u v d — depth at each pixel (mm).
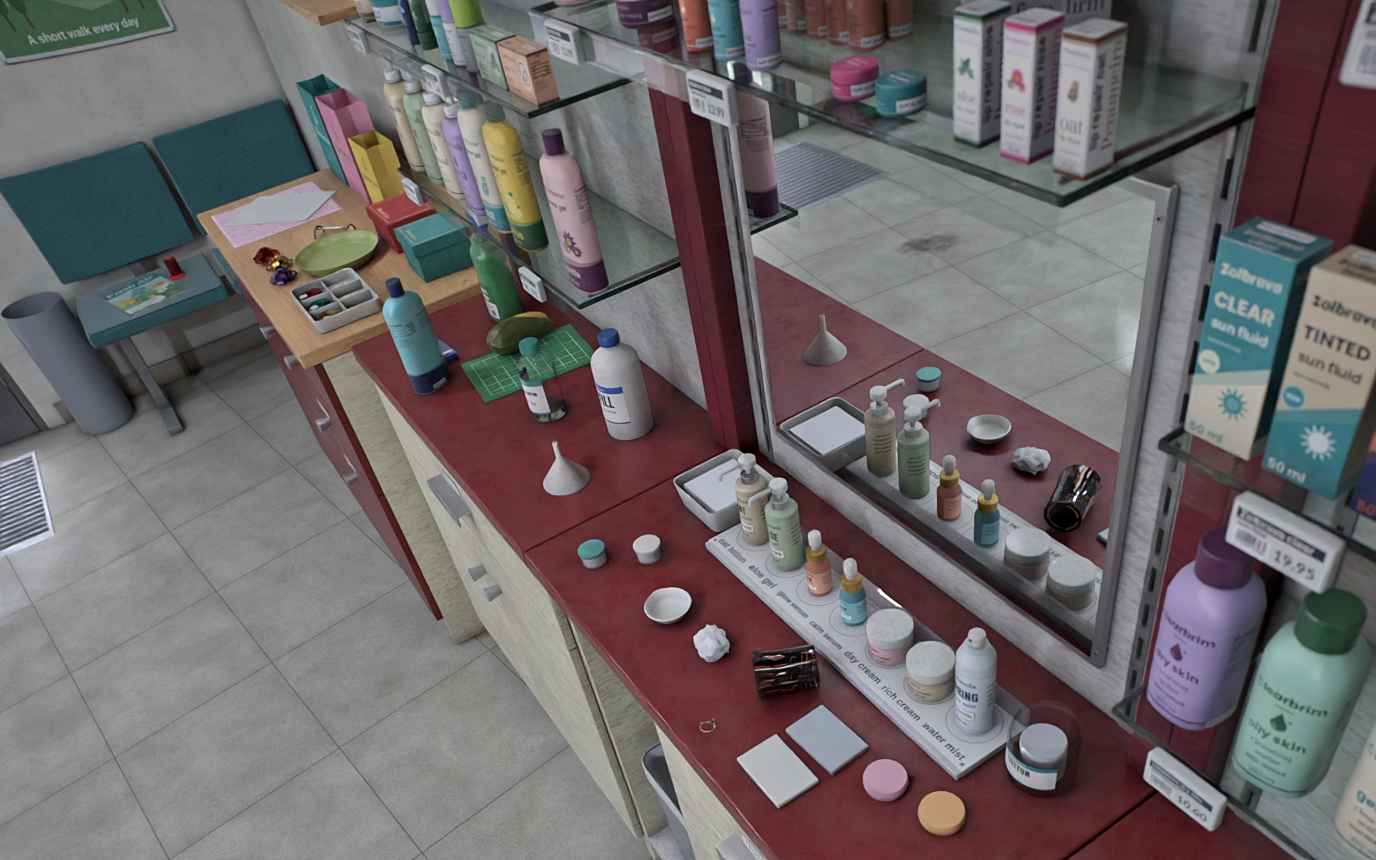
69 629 3121
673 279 1677
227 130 3803
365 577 3097
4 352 3841
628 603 1486
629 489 1684
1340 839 724
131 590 3217
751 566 1486
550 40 1111
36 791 2656
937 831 1133
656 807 2115
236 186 3888
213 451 3749
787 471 1652
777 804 1190
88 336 3543
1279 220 707
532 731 2560
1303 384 577
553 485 1698
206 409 3983
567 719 2207
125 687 2895
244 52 3755
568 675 1902
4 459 3926
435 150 1800
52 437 3999
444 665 2775
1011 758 1146
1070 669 1243
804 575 1457
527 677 2459
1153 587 1055
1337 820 723
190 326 4134
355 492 3068
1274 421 605
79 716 2837
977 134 695
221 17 3669
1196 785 779
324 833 2426
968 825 1144
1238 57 717
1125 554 1061
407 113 1841
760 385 1592
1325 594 676
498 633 2533
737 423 1649
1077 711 1235
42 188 3605
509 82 1358
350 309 2245
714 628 1388
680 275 1647
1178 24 742
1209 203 789
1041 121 658
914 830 1149
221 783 2585
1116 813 1129
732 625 1423
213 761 2643
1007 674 1291
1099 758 1183
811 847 1152
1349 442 570
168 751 2692
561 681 2014
